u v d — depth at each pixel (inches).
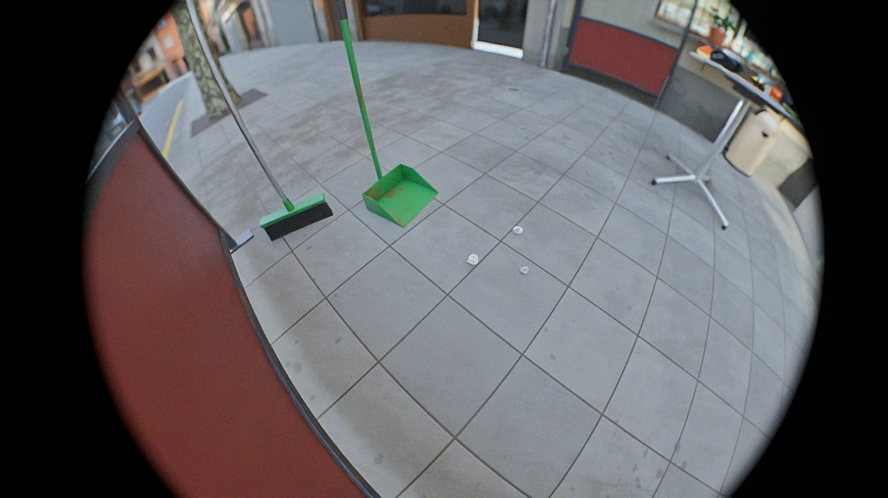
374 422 21.97
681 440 18.22
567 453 19.66
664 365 24.04
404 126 58.08
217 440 7.52
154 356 7.14
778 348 21.57
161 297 10.34
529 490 17.75
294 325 28.03
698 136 67.82
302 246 35.63
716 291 29.61
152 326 8.17
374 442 20.74
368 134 32.79
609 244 35.59
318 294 30.77
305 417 17.52
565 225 37.89
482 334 27.84
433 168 46.74
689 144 61.64
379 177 39.40
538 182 44.33
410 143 52.75
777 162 48.35
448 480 18.70
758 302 27.39
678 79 64.27
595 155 51.24
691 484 14.58
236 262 33.75
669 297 29.65
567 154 50.78
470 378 24.89
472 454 20.23
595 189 43.62
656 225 38.25
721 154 61.30
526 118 61.40
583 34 76.92
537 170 46.64
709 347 24.45
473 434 21.43
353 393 23.66
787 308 25.48
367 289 31.34
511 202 40.94
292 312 29.08
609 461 18.54
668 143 59.62
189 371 9.15
